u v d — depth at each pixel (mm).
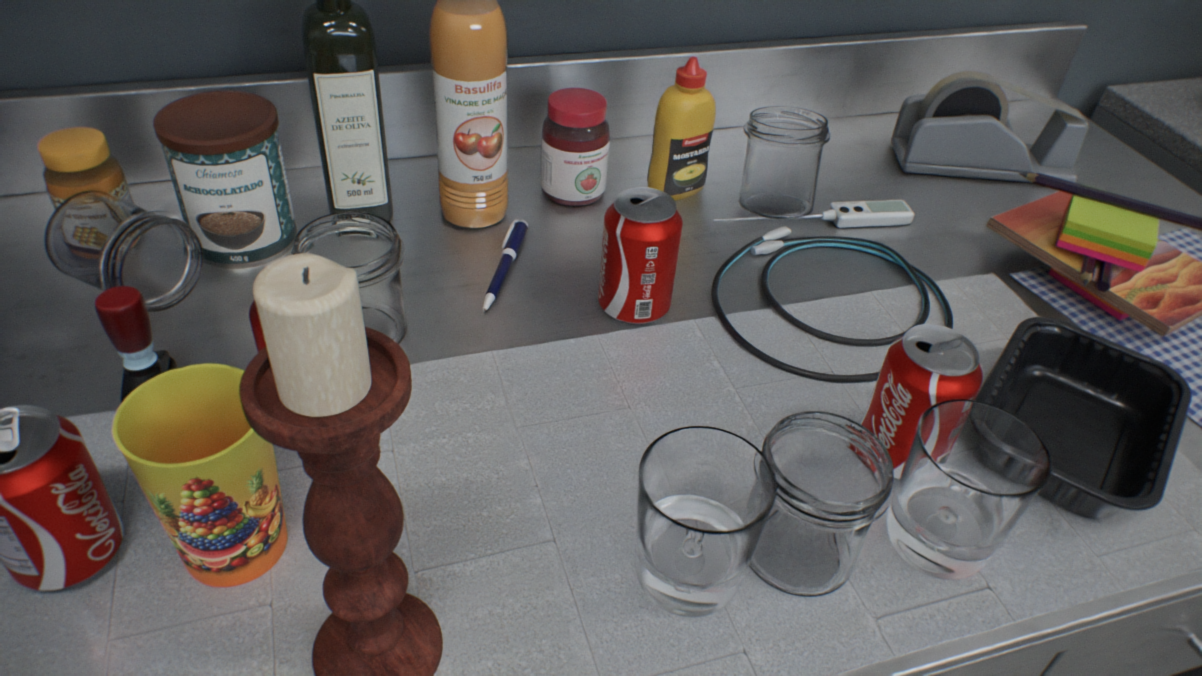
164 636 531
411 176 945
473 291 805
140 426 517
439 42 757
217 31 865
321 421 371
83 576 544
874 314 815
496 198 864
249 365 386
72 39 831
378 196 844
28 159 850
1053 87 1197
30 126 832
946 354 614
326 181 829
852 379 739
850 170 1020
